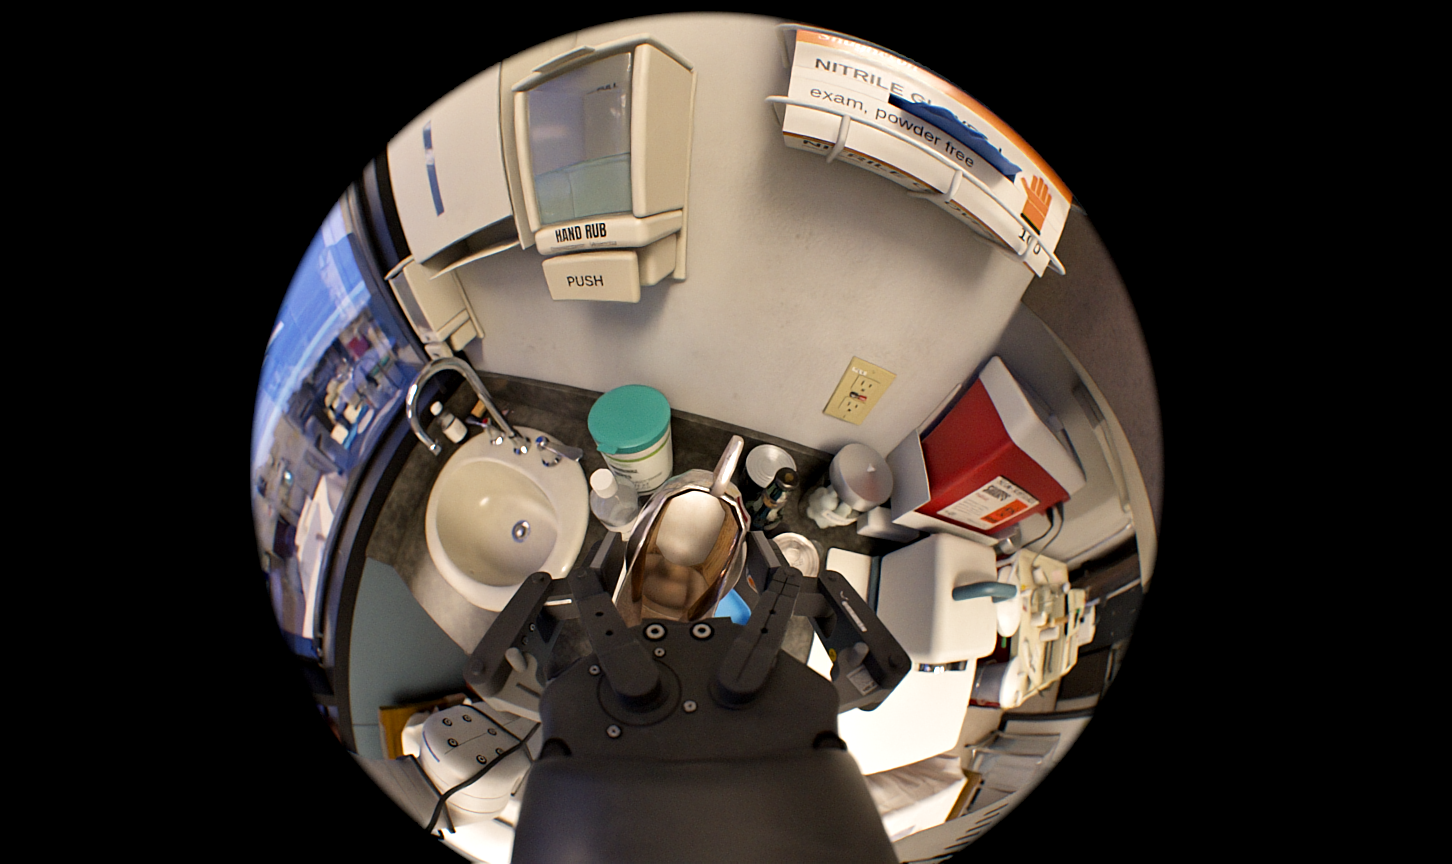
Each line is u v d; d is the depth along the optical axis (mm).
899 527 446
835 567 447
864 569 445
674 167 125
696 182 160
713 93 63
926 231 125
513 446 517
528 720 149
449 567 359
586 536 454
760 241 207
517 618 65
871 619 72
